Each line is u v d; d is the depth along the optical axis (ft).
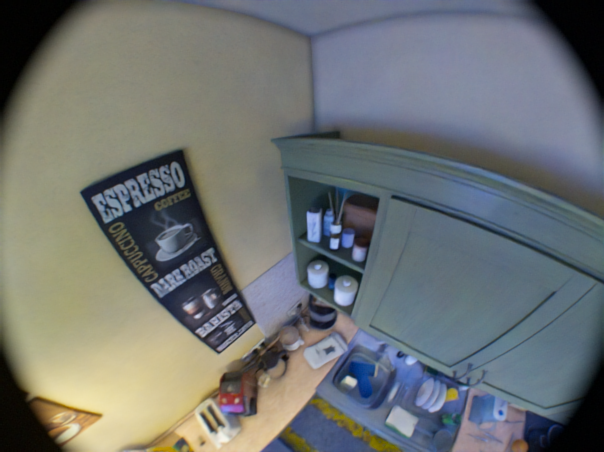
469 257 0.929
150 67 0.760
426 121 1.483
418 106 1.452
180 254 1.533
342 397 2.827
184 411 2.135
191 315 1.825
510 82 0.717
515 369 0.810
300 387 2.988
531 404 0.651
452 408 2.105
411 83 1.357
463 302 1.073
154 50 0.708
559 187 0.747
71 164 0.611
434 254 1.116
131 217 1.068
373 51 1.375
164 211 1.288
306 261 2.808
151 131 1.004
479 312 0.990
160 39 0.688
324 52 1.695
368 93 1.716
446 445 1.505
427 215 1.016
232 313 2.398
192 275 1.709
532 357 0.672
